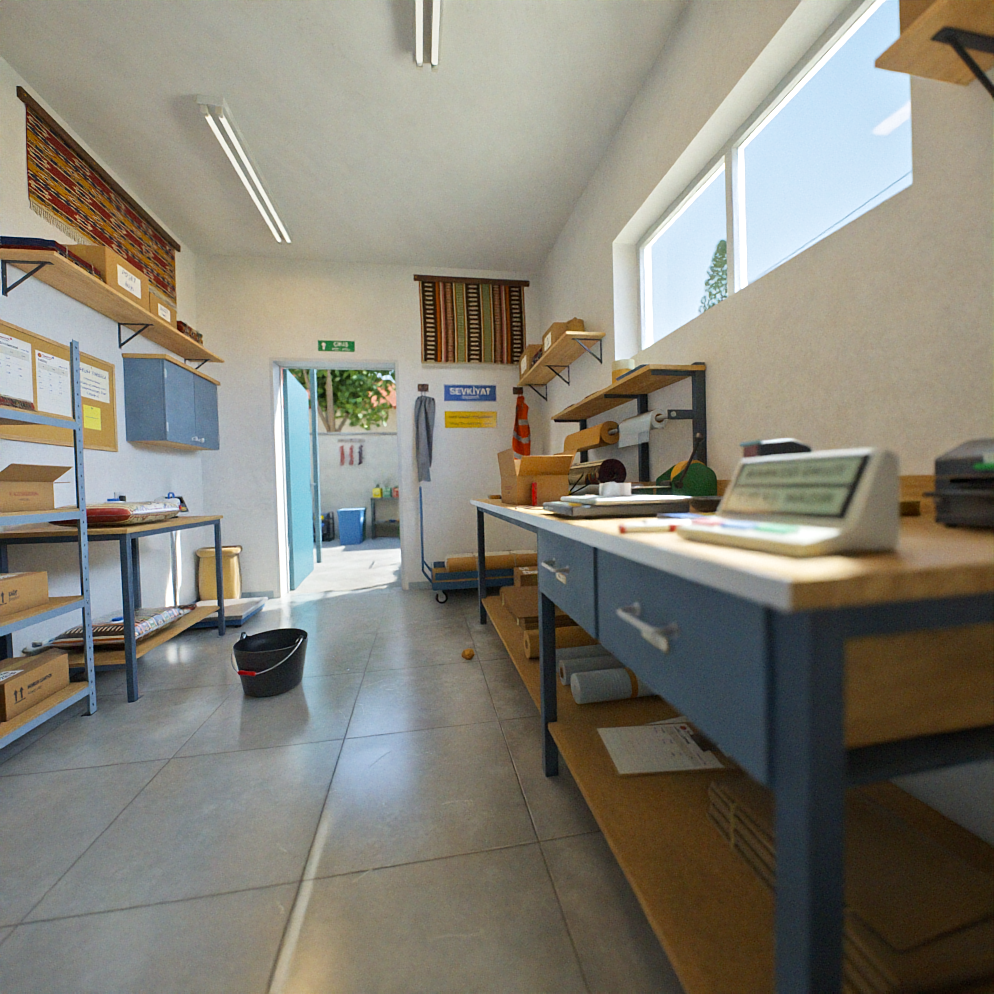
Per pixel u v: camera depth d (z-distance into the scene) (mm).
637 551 658
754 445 825
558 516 1186
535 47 1974
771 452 812
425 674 2161
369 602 3556
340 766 1455
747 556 499
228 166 2650
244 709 1852
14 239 1893
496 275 4060
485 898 972
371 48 1957
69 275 2072
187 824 1210
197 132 2387
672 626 622
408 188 2902
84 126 2315
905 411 1039
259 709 1850
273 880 1029
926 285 985
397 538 8002
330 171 2723
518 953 854
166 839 1157
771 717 460
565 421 3030
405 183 2853
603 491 1150
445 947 869
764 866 788
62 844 1143
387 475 8391
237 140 2399
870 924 621
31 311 2062
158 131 2369
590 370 2960
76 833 1181
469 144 2538
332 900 975
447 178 2818
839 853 422
